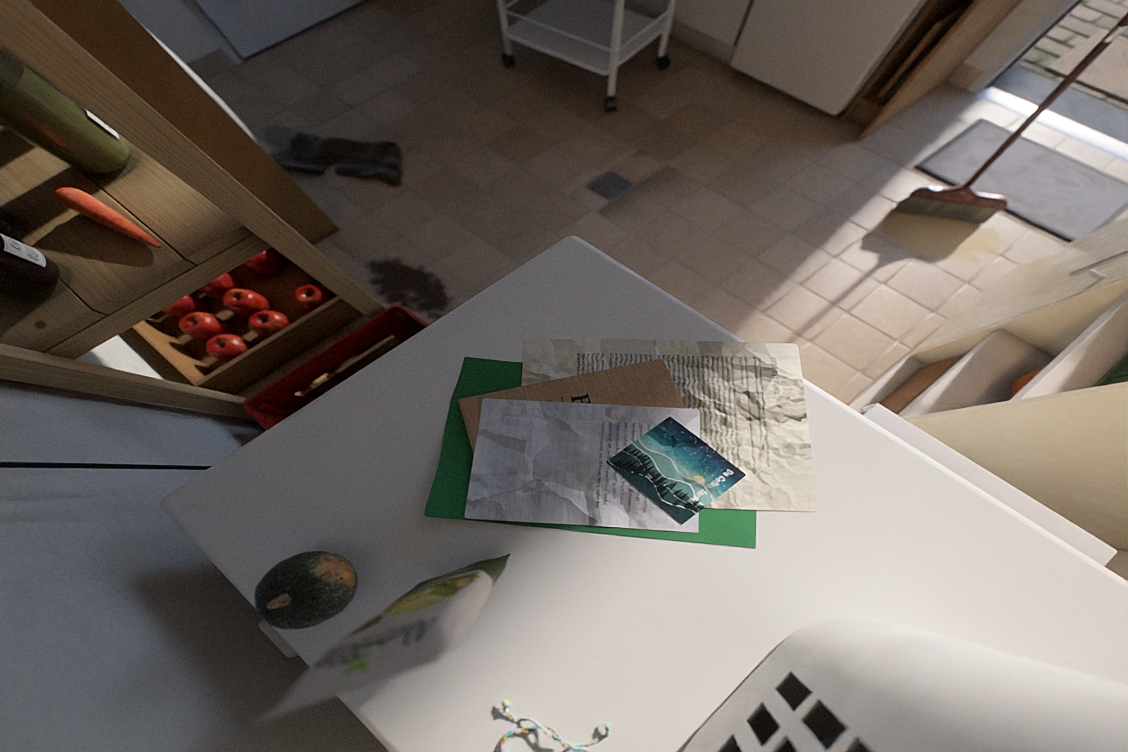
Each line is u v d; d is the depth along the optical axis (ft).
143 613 1.178
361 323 2.794
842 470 1.161
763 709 0.979
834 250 4.551
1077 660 1.011
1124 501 2.010
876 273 4.453
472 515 1.137
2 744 0.783
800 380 1.241
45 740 0.826
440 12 5.891
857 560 1.090
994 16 4.157
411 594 0.858
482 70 5.522
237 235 1.725
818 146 4.992
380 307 2.573
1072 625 1.033
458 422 1.229
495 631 1.062
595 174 4.952
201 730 1.023
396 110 5.346
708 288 4.450
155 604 1.225
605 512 1.134
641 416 1.205
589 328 1.312
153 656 1.097
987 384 2.854
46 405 1.635
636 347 1.287
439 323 1.334
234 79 5.594
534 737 0.992
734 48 5.229
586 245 1.410
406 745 0.994
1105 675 1.000
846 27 4.200
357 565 1.119
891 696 0.672
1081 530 1.164
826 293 4.396
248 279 2.899
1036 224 4.563
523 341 1.305
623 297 1.342
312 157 5.091
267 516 1.163
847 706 0.718
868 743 0.632
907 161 4.891
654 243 4.639
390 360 1.297
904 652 0.761
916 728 0.596
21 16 0.915
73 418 1.673
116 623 1.106
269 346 2.493
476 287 4.529
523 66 5.526
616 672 1.028
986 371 2.882
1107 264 2.626
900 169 4.858
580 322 1.319
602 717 1.001
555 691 1.019
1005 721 0.527
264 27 5.519
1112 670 1.003
